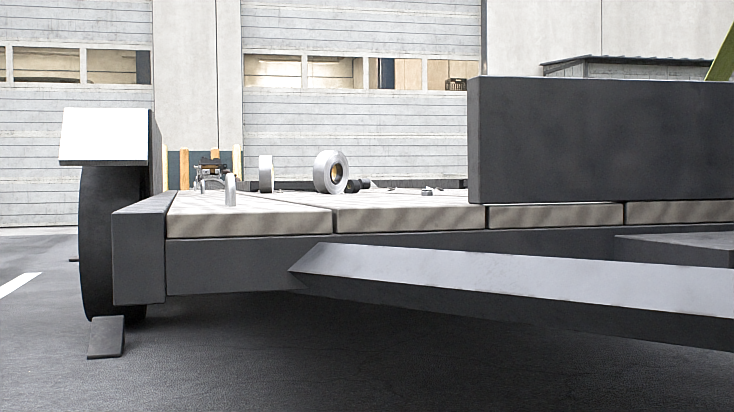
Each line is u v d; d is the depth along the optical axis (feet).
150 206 4.114
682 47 39.092
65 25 32.230
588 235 3.901
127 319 8.825
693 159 4.048
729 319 2.188
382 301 3.255
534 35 36.968
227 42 33.261
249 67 74.970
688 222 4.060
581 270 2.597
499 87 3.754
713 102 4.070
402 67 60.623
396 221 3.645
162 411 5.749
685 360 7.159
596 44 37.835
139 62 43.087
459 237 3.722
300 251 3.524
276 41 34.512
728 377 6.529
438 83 52.280
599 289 2.498
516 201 3.794
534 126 3.808
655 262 3.414
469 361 7.224
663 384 6.332
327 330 8.829
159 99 32.600
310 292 3.571
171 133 32.764
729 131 4.100
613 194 3.931
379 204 3.964
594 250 3.912
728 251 2.963
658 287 2.385
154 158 8.948
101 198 8.335
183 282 3.393
